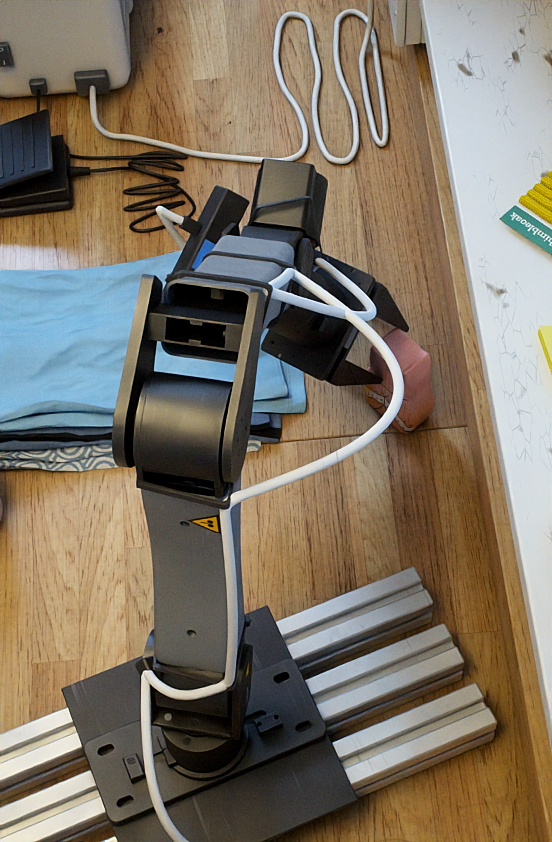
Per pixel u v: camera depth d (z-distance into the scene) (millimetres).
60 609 1380
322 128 1679
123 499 1438
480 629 1356
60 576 1398
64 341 1484
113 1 1601
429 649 1310
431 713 1273
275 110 1696
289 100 1697
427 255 1581
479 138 1368
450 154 1359
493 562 1367
